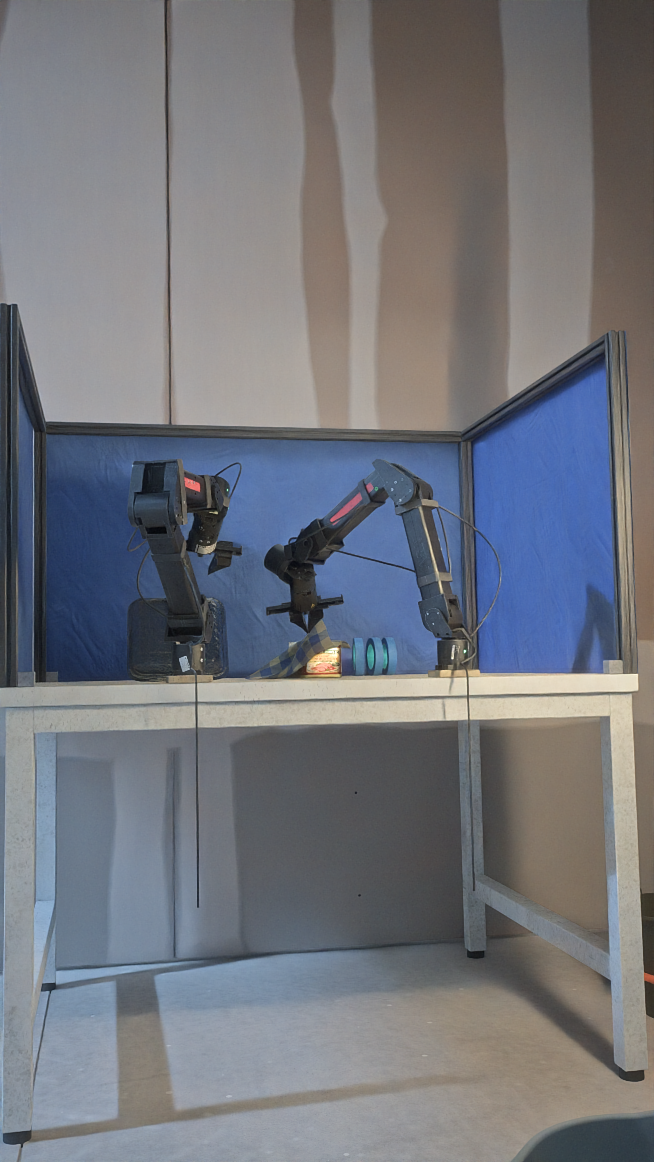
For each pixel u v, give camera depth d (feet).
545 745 10.927
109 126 10.573
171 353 10.517
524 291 11.268
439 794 10.679
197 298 10.605
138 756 10.155
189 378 10.529
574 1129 4.317
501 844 10.759
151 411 10.434
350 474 10.361
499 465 9.808
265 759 10.382
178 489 6.342
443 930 10.580
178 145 10.691
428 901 10.575
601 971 7.366
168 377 10.493
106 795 10.077
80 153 10.498
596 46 11.646
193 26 10.814
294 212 10.864
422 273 11.073
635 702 11.144
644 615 11.241
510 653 9.579
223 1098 6.895
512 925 10.715
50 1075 7.357
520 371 11.190
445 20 11.338
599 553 7.822
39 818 9.381
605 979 9.310
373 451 10.426
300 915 10.329
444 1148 6.129
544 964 9.799
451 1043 7.806
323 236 10.903
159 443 10.044
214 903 10.182
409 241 11.073
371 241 10.993
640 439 11.389
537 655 8.980
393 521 10.415
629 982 7.094
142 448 10.011
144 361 10.459
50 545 9.771
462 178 11.237
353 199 10.990
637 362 11.451
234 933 10.198
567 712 7.159
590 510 7.950
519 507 9.310
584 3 11.657
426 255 11.096
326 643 8.152
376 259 10.989
